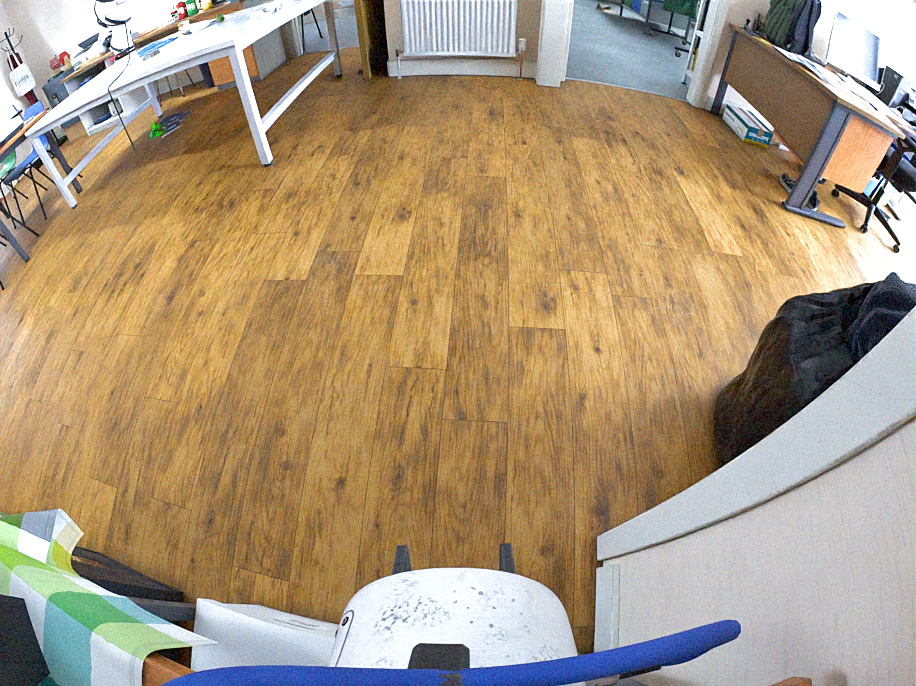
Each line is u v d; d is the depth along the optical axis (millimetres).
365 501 930
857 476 207
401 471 974
